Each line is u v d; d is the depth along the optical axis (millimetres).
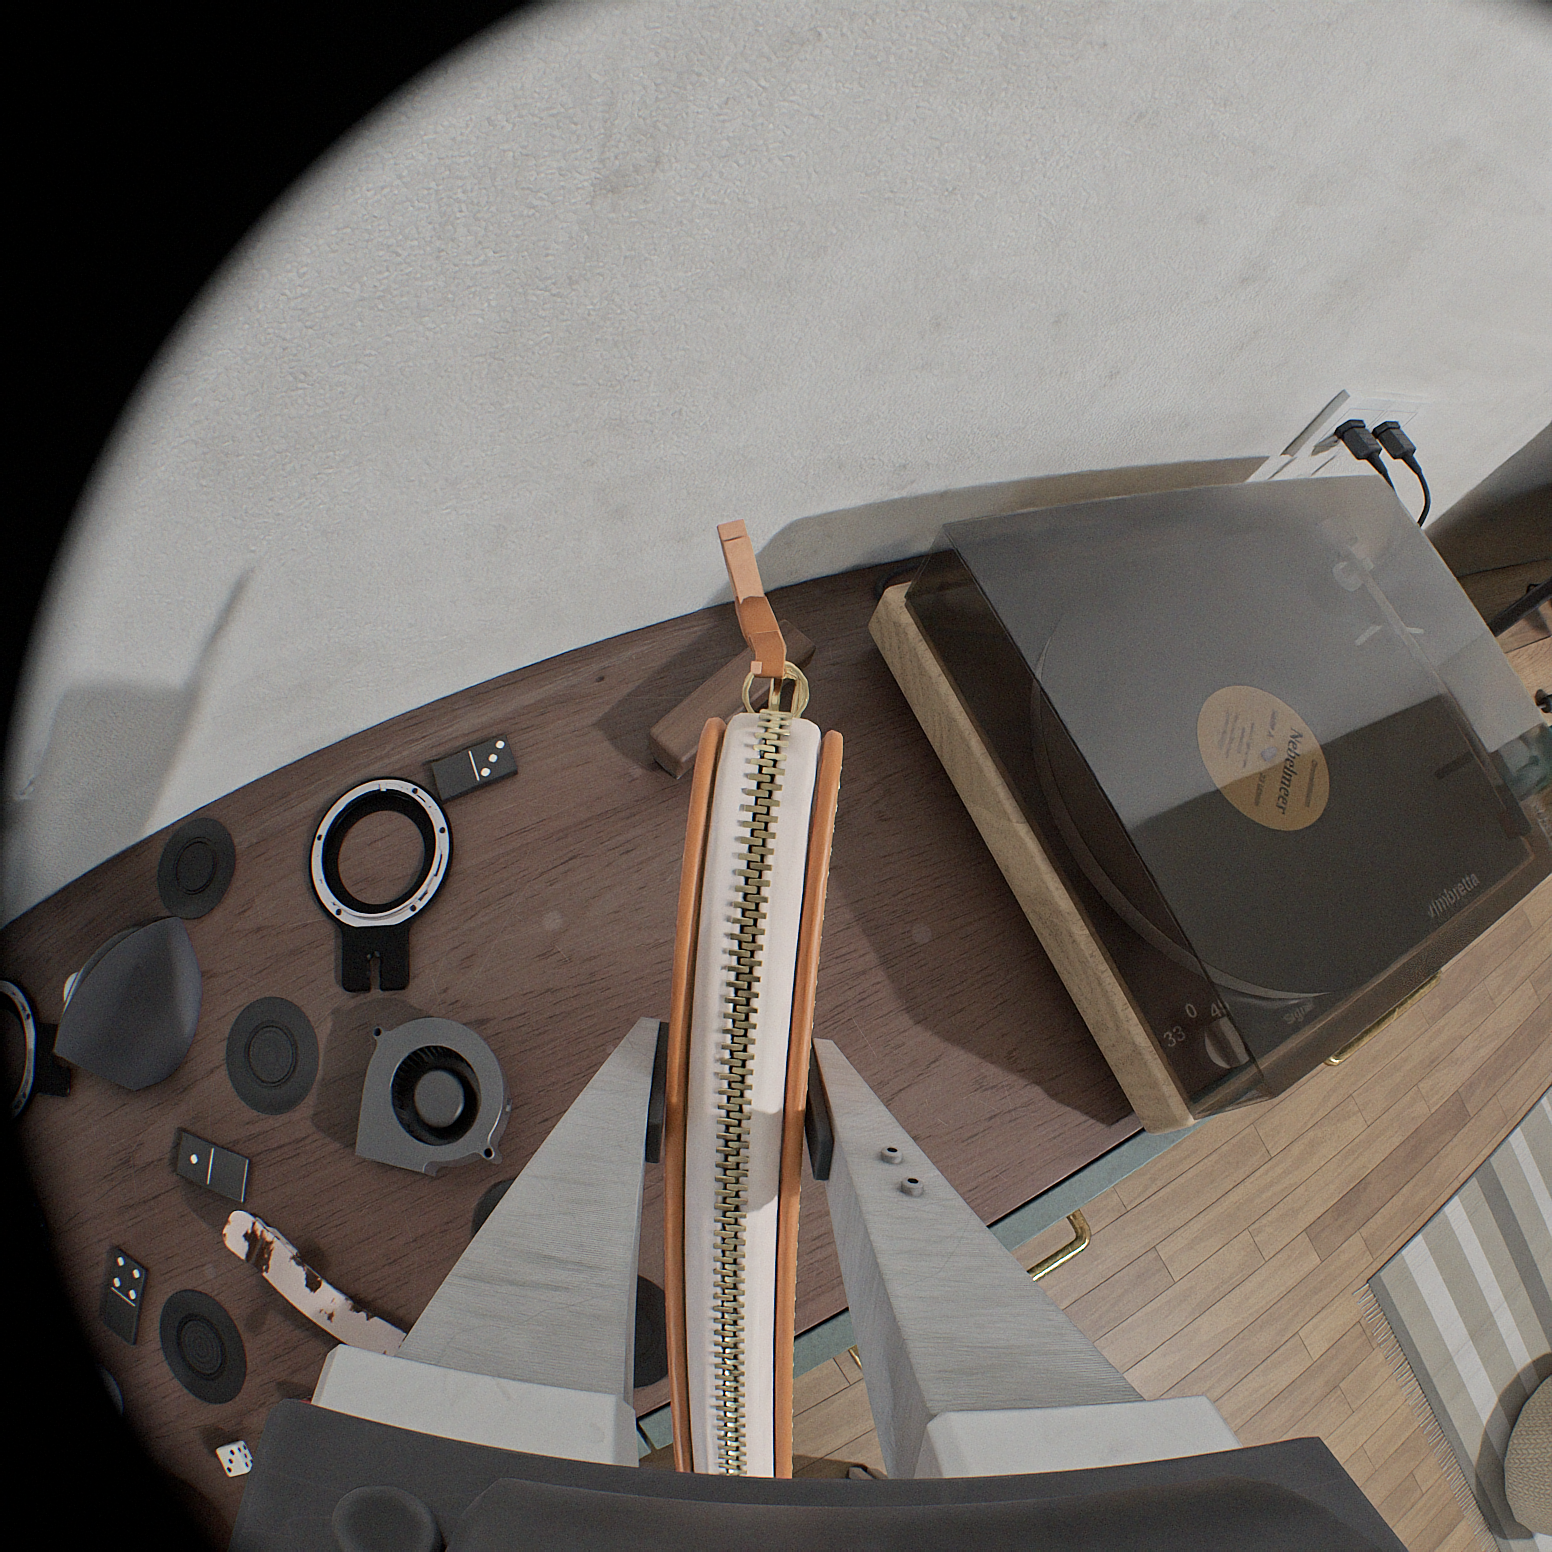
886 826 551
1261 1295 1448
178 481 203
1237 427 657
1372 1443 1436
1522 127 361
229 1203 321
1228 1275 1436
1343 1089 1650
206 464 208
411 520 324
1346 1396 1448
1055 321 443
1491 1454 1525
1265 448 714
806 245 311
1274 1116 1569
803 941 121
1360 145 362
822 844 120
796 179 272
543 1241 77
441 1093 380
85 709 243
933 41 225
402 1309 352
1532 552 1603
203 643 283
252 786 388
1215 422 636
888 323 387
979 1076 525
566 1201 85
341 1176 359
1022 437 547
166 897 343
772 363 375
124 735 278
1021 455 567
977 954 548
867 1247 96
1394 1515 1403
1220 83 293
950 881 556
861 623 589
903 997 521
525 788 465
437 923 422
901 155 282
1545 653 1550
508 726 470
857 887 531
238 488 232
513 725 472
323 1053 373
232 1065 344
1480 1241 1673
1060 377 499
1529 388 797
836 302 356
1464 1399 1540
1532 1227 1748
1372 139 358
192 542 233
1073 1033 557
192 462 201
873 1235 96
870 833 545
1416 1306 1561
